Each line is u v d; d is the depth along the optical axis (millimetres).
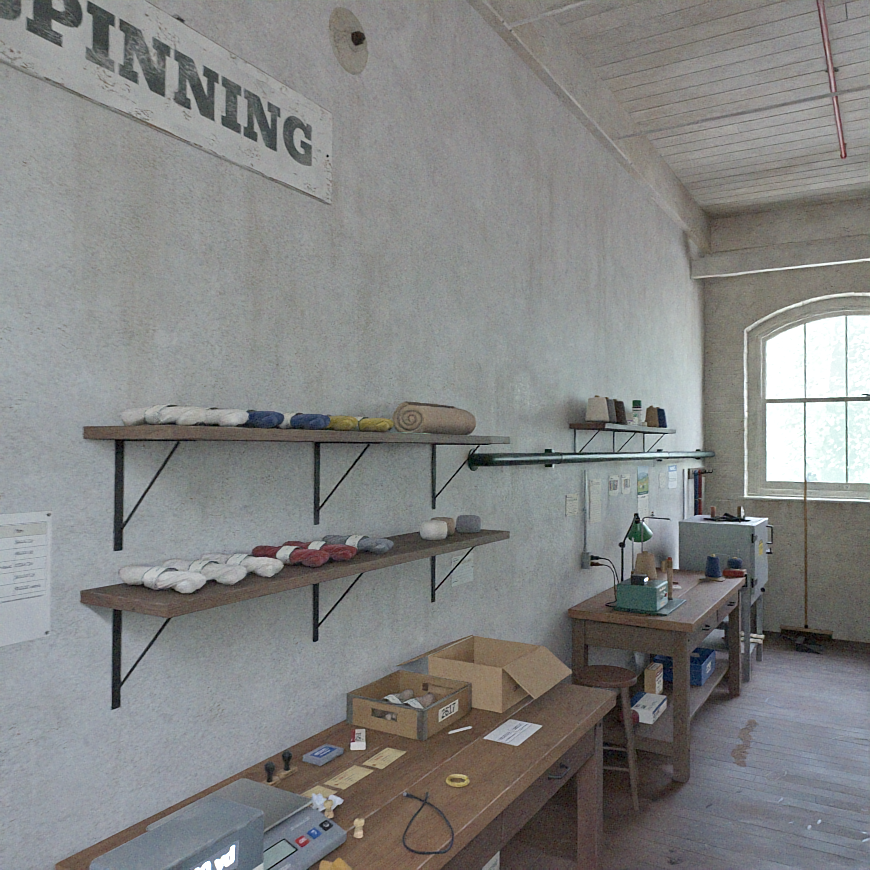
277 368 2353
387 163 2879
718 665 5600
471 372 3450
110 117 1851
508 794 2083
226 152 2152
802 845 3450
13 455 1641
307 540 2469
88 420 1795
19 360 1654
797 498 7385
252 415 1970
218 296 2147
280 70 2373
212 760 2117
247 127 2223
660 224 6350
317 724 2507
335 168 2607
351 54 2656
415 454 3037
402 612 2948
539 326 4127
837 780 4129
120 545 1861
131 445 1897
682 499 6967
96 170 1818
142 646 1921
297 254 2436
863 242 6568
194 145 2062
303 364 2458
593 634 4380
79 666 1772
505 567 3743
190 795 2050
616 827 3604
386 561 2323
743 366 7678
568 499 4474
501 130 3734
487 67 3607
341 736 2445
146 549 1933
